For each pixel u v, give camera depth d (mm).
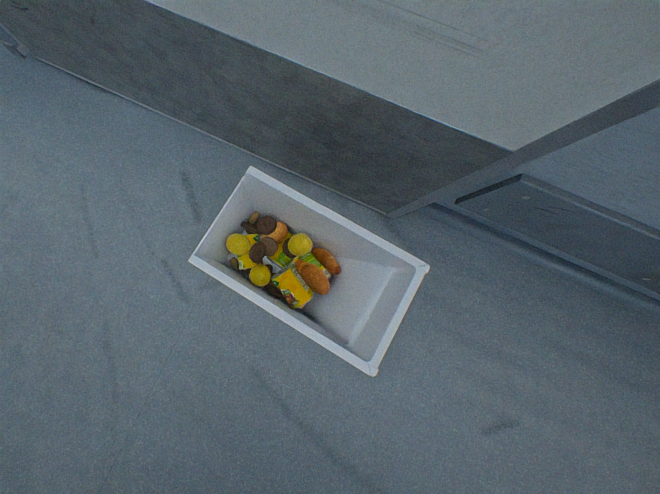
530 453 688
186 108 717
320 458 689
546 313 746
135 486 682
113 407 714
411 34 302
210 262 550
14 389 723
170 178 822
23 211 808
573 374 719
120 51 603
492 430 697
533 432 696
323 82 420
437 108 375
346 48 353
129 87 756
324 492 676
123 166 830
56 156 837
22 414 712
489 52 284
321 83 424
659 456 685
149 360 733
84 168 830
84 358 735
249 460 690
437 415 704
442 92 349
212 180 820
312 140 586
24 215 806
